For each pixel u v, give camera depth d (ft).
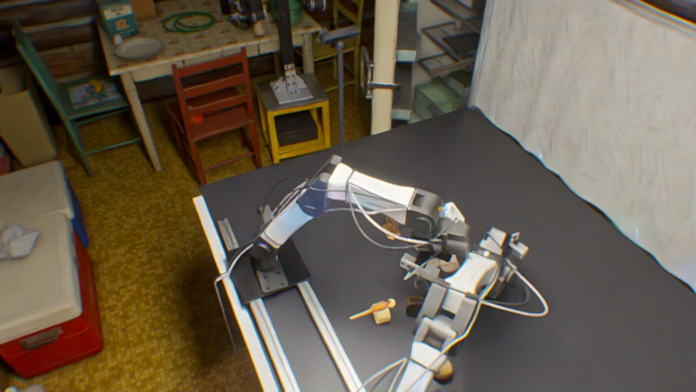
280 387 3.936
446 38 8.416
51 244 7.356
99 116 10.913
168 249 8.910
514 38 5.680
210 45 9.258
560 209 5.342
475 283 3.299
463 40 8.359
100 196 9.921
